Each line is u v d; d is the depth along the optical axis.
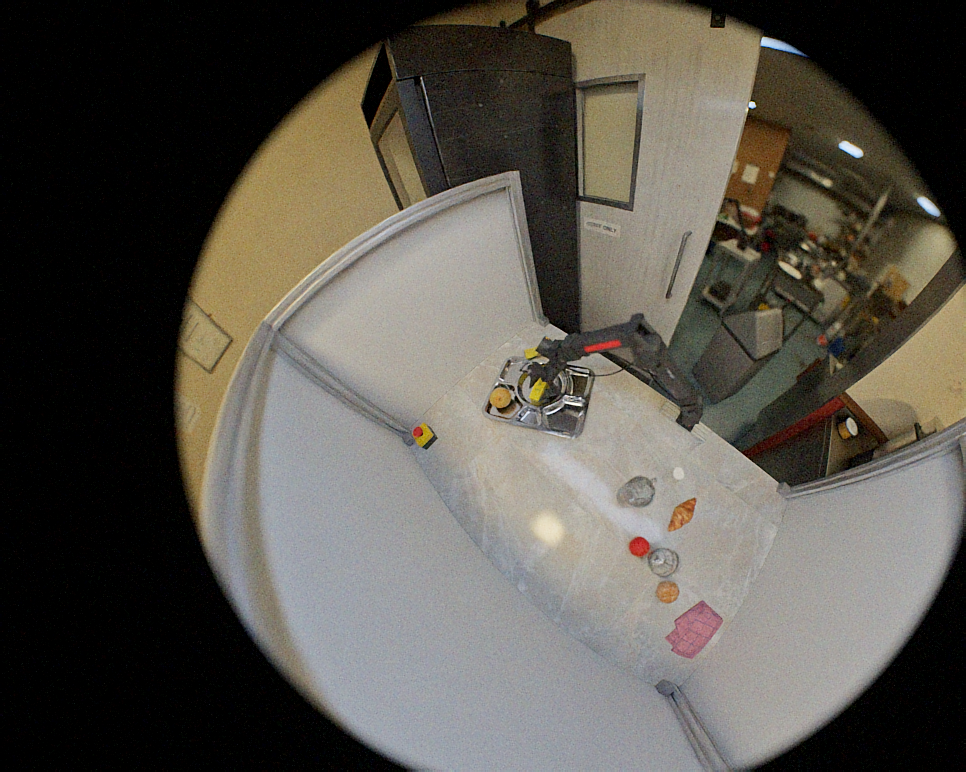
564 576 0.529
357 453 0.381
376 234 0.316
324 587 0.107
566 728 0.124
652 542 0.571
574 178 0.680
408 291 0.497
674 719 0.189
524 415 0.788
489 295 0.748
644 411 0.789
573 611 0.474
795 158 1.738
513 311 0.896
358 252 0.302
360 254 0.309
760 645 0.259
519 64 0.210
